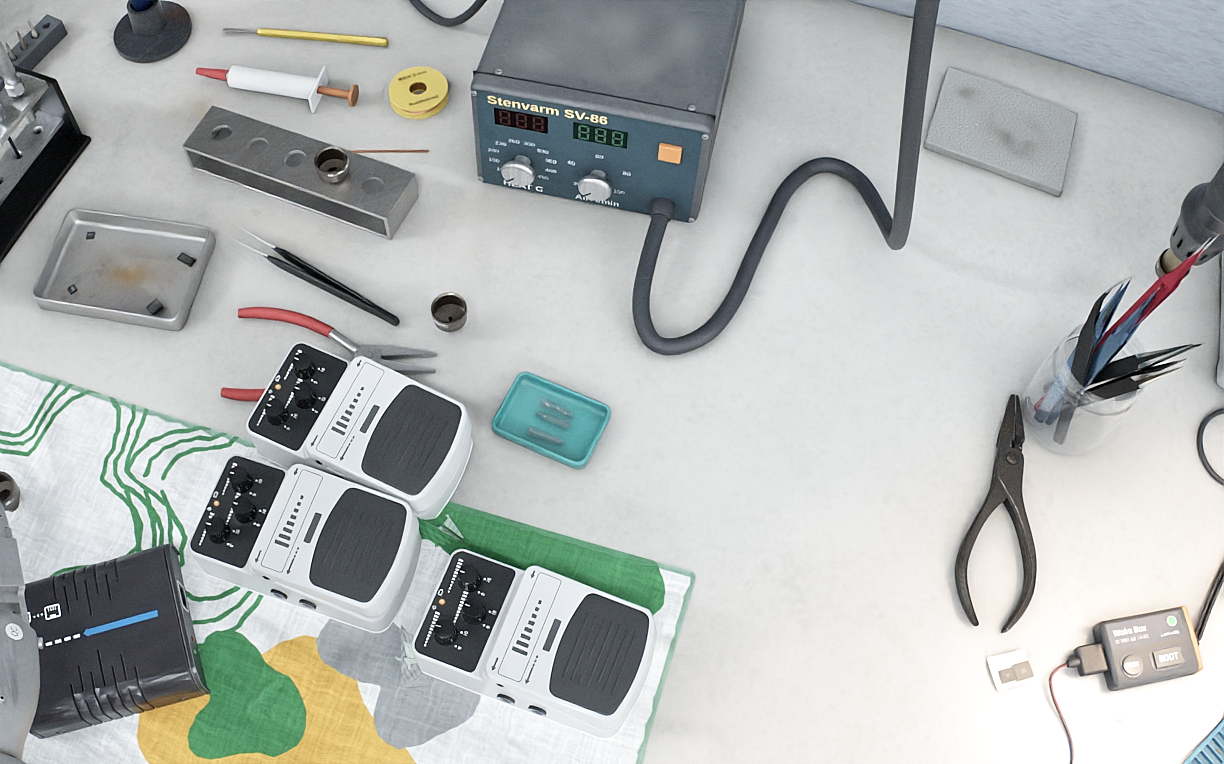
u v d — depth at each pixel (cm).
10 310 76.6
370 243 80.0
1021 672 68.0
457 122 85.0
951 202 83.8
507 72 73.8
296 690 66.1
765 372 76.9
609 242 80.9
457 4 90.5
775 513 72.5
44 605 64.6
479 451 73.5
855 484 73.6
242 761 64.1
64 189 81.3
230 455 72.5
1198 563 72.0
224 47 87.8
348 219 80.5
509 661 62.3
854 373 77.1
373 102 85.6
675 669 67.9
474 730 65.7
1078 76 90.4
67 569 68.5
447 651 64.0
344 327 77.0
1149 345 79.2
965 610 69.6
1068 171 85.8
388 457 67.5
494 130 76.5
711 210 82.4
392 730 65.4
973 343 78.6
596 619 63.8
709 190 83.2
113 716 63.8
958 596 70.5
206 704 65.4
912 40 55.8
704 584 70.3
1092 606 70.5
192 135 80.5
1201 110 89.7
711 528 71.9
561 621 63.6
